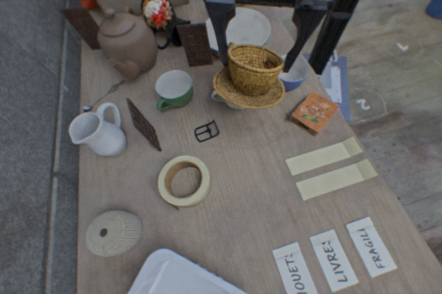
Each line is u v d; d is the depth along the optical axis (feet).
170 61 1.867
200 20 2.090
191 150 1.477
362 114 4.370
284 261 1.151
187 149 1.482
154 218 1.292
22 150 1.158
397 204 1.248
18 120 1.189
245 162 1.416
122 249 1.086
